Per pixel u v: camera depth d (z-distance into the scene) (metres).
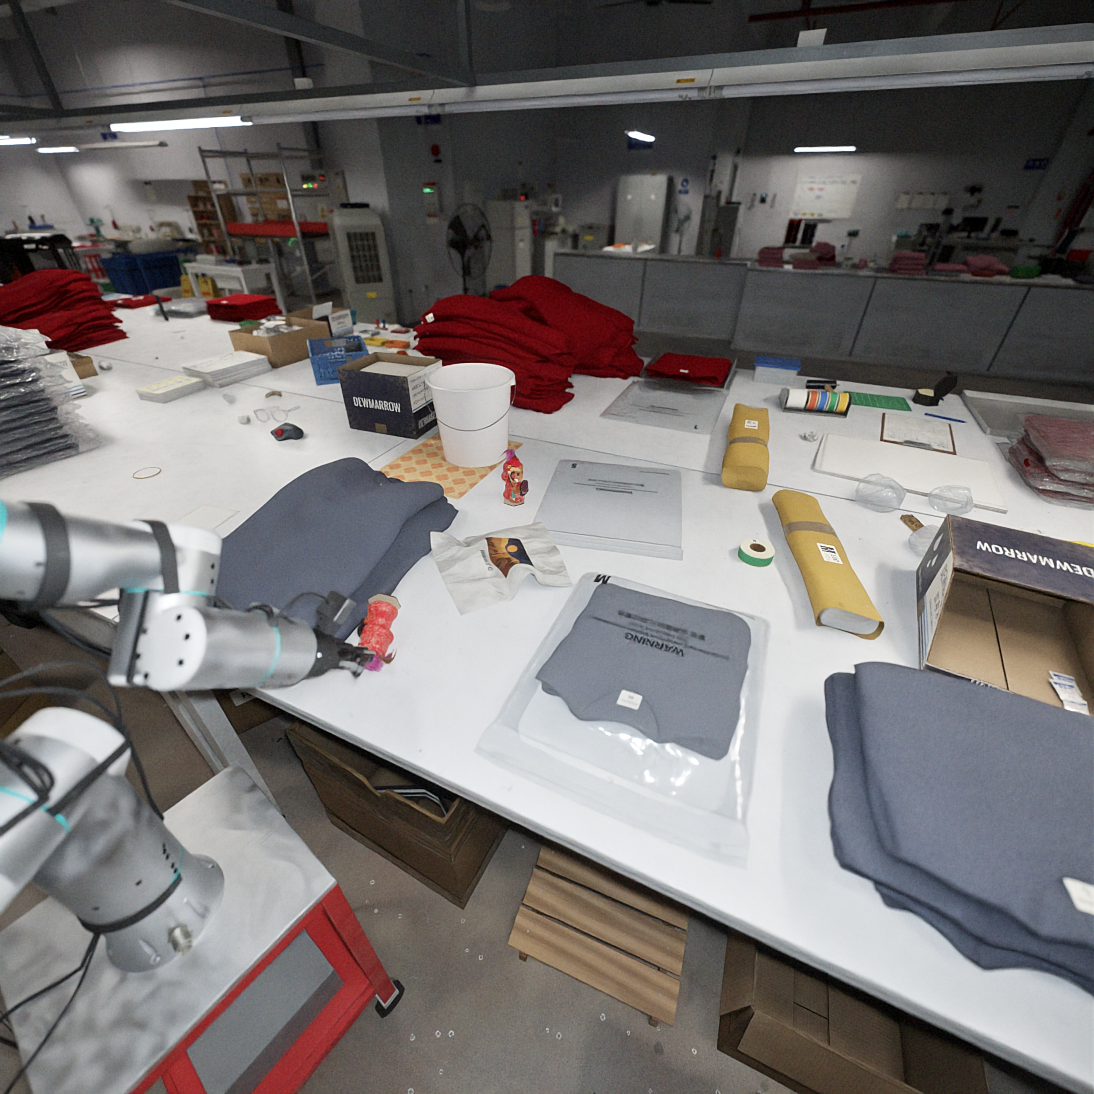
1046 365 5.118
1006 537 1.033
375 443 1.785
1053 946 0.545
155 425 1.916
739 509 1.425
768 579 1.172
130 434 1.846
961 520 1.085
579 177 9.989
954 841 0.589
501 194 8.602
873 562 1.226
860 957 0.598
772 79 1.773
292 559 1.054
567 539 1.300
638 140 9.283
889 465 1.622
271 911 0.801
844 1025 1.200
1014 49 1.549
